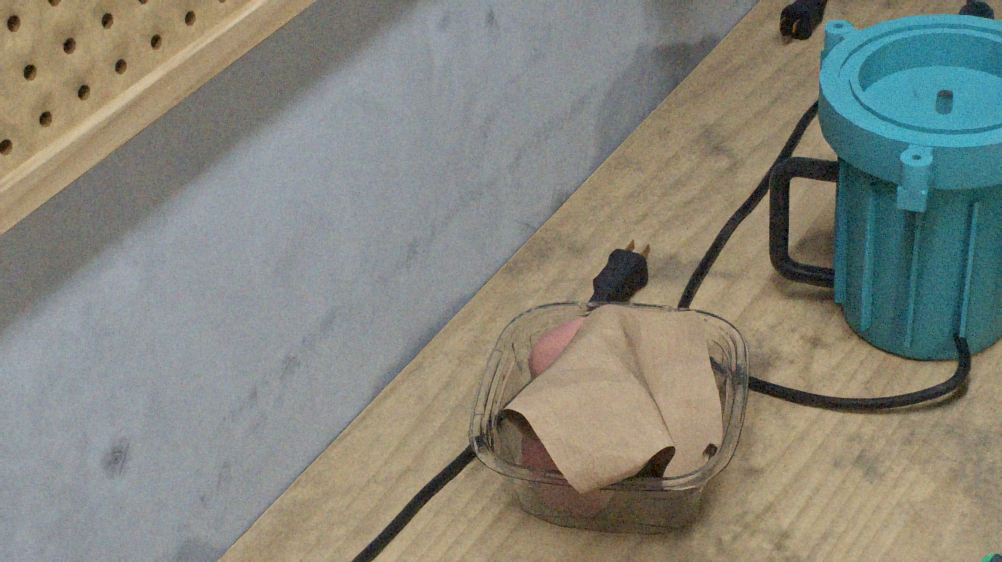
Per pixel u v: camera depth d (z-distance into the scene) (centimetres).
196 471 94.7
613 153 128.6
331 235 99.5
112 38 75.3
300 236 96.7
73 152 74.4
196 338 91.1
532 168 118.9
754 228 118.9
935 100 100.2
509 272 117.9
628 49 126.6
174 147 84.9
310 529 99.7
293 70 91.6
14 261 77.5
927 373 104.7
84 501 86.9
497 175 114.8
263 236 93.6
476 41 107.2
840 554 93.5
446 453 103.7
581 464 87.7
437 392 108.4
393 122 101.7
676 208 121.9
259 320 95.7
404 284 108.4
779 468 99.4
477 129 110.6
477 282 116.8
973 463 98.0
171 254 87.2
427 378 109.6
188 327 90.2
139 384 88.0
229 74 87.0
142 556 92.6
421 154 105.5
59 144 73.8
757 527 95.8
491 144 112.8
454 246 112.5
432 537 98.0
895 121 94.7
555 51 116.8
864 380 104.8
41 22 71.4
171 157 84.9
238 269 92.5
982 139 92.1
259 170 91.6
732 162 125.8
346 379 105.6
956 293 101.0
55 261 79.9
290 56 91.0
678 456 93.3
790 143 125.6
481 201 113.9
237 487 98.7
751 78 135.2
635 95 130.0
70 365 82.9
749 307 111.8
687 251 117.6
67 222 79.8
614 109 127.6
